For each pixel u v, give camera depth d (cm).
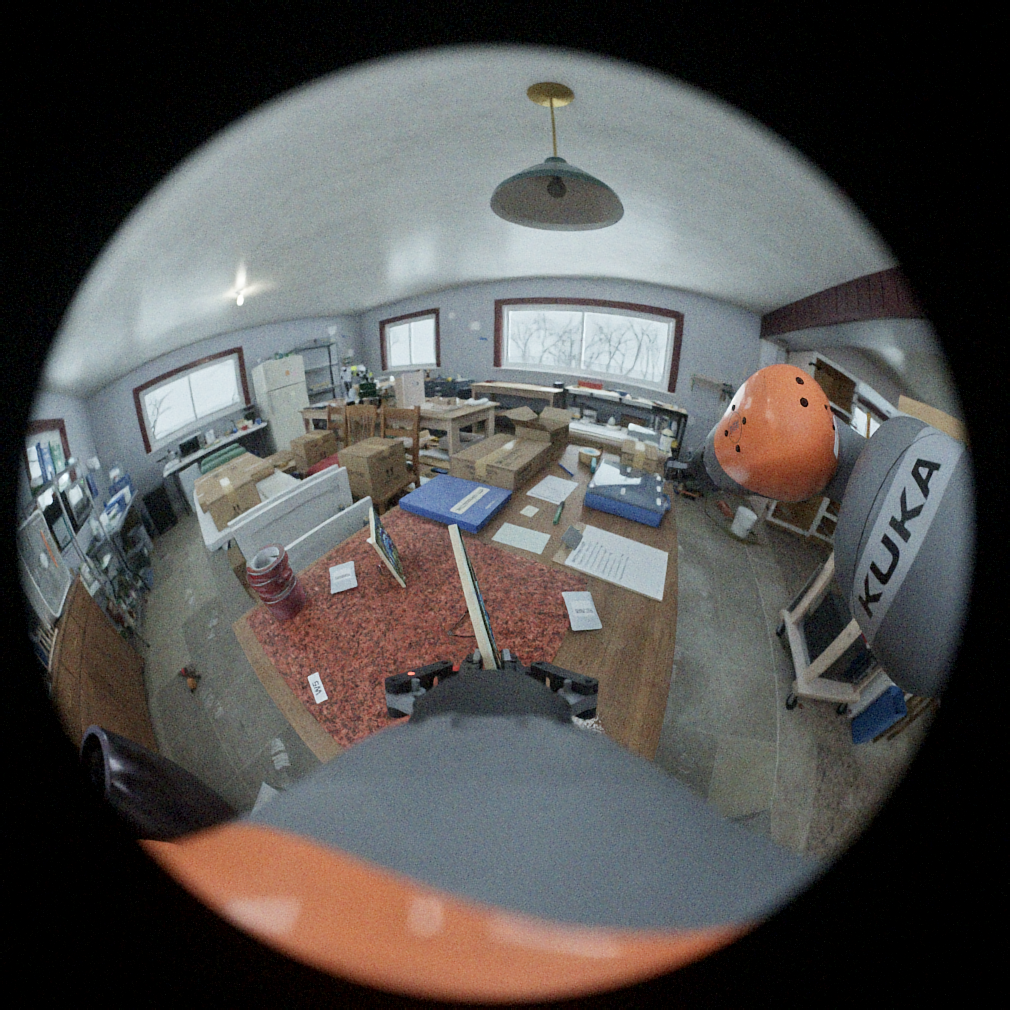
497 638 54.1
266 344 298.0
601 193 36.3
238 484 90.5
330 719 36.0
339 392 474.4
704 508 255.2
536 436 139.1
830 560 79.3
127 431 124.3
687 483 280.0
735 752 67.2
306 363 383.9
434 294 349.0
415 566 71.4
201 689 77.6
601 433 164.6
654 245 119.8
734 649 116.2
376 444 168.0
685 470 36.9
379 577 67.3
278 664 42.7
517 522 89.8
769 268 69.2
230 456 165.9
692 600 152.3
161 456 195.7
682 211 62.6
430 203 92.6
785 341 142.9
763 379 14.0
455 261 212.8
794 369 11.2
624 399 267.2
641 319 251.6
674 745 80.8
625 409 318.6
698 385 251.6
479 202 96.4
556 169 25.9
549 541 81.7
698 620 138.4
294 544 80.6
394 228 119.8
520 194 43.7
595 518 92.6
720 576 168.6
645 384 292.9
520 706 7.5
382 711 39.3
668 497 100.9
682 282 175.2
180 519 220.7
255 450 327.8
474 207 102.8
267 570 45.9
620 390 281.7
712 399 251.0
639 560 73.9
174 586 131.4
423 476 258.0
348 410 203.4
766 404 14.0
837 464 11.5
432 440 250.3
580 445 159.2
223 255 57.8
